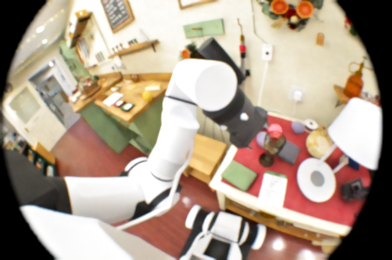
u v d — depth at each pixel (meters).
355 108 0.139
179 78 0.197
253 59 0.539
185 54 0.615
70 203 0.102
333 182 0.283
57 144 2.515
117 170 1.502
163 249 0.776
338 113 0.391
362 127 0.118
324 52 0.300
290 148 0.457
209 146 0.930
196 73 0.141
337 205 0.229
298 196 0.327
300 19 0.271
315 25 0.258
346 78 0.282
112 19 0.793
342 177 0.283
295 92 0.487
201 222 0.741
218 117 0.217
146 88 0.943
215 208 0.980
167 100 0.236
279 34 0.383
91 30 1.065
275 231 0.689
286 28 0.346
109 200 0.156
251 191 0.402
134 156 1.621
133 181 0.232
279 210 0.321
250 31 0.449
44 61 1.843
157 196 0.223
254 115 0.259
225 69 0.146
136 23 0.738
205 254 0.287
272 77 0.541
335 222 0.194
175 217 0.986
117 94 1.075
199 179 1.219
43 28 0.927
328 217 0.221
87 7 0.807
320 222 0.226
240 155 0.521
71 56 1.836
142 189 0.235
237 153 0.532
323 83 0.380
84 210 0.114
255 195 0.388
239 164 0.472
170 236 0.861
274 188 0.382
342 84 0.311
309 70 0.395
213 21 0.490
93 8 0.788
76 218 0.052
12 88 1.212
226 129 0.253
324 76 0.359
